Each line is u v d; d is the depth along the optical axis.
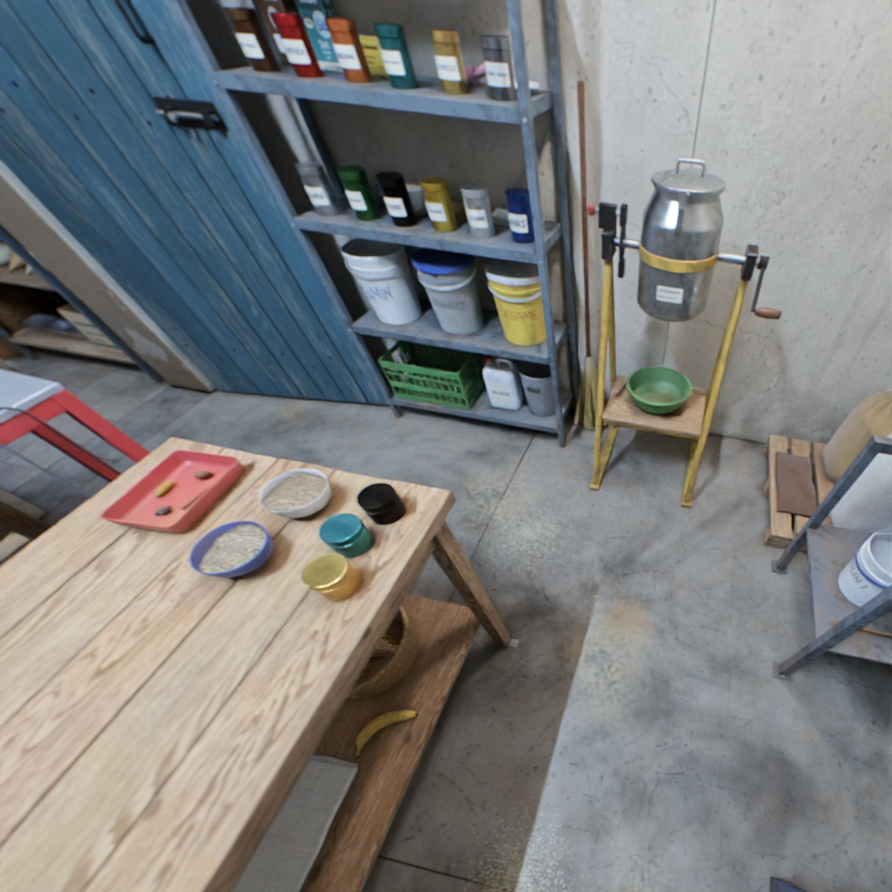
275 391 2.091
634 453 2.034
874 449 1.085
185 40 1.092
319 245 1.735
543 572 1.602
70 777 0.484
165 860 0.445
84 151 1.308
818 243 1.380
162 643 0.581
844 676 1.423
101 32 1.090
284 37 1.048
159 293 1.691
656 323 1.721
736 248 1.439
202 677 0.558
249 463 0.792
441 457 1.943
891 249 1.353
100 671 0.555
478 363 1.956
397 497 0.710
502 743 1.241
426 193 1.282
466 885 1.045
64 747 0.501
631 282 1.605
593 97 1.198
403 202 1.321
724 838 1.133
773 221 1.355
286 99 1.347
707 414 1.549
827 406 1.882
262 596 0.632
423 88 1.111
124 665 0.561
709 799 1.185
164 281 1.648
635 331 1.769
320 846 0.889
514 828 1.120
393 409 2.046
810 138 1.178
